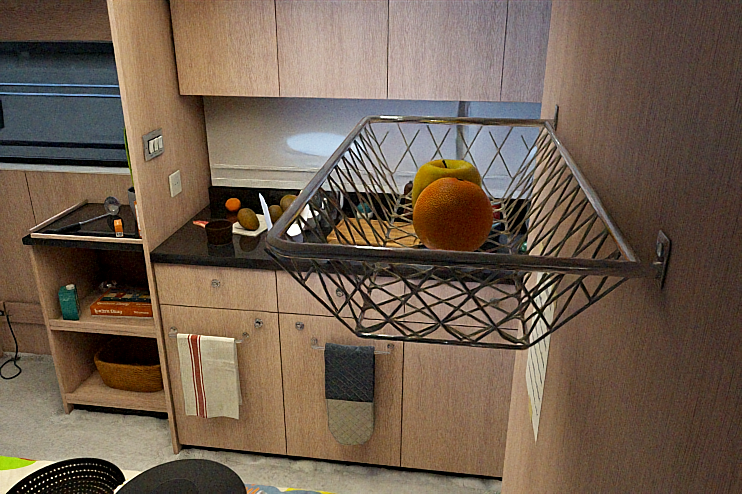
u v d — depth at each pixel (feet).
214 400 7.663
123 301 8.814
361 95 7.344
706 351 0.938
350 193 8.528
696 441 0.957
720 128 0.932
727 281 0.880
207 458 8.229
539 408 2.500
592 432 1.615
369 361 7.080
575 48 2.153
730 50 0.912
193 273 7.242
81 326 8.423
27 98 16.585
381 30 7.036
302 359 7.467
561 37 2.470
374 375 7.302
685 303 1.031
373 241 7.350
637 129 1.360
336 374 7.215
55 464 3.755
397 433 7.670
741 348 0.793
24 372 10.113
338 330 7.240
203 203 8.659
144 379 8.956
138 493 2.090
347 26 7.075
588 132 1.865
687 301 1.023
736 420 0.796
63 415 9.048
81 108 16.431
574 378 1.873
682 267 1.053
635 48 1.411
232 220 8.194
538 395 2.544
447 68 7.085
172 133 7.598
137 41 6.660
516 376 3.365
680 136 1.097
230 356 7.382
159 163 7.306
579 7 2.121
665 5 1.217
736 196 0.867
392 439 7.715
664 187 1.165
